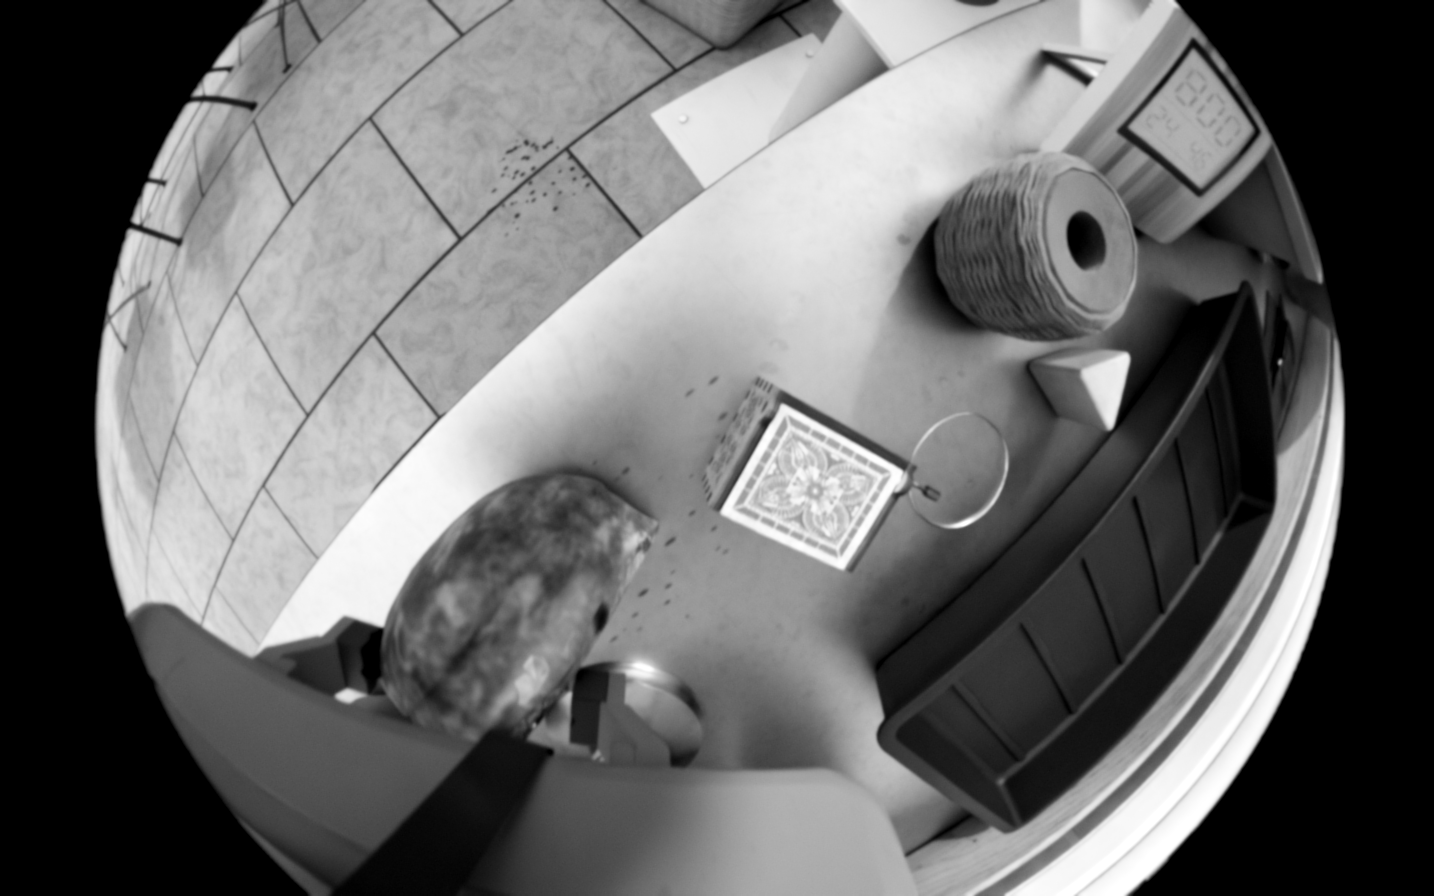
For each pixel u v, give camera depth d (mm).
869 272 204
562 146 936
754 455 175
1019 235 142
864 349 211
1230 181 136
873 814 77
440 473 201
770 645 236
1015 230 145
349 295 937
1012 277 153
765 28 920
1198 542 266
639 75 919
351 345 960
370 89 832
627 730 106
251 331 906
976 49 186
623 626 225
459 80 867
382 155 879
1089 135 160
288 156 827
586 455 207
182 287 821
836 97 638
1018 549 230
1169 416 195
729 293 200
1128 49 113
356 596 207
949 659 205
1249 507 256
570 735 117
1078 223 154
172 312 827
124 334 753
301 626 207
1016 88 192
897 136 193
